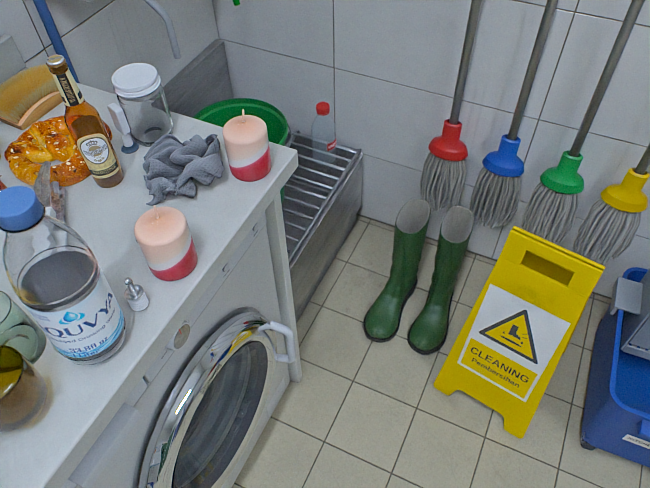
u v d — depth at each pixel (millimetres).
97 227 859
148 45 1484
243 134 856
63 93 777
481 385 1533
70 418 665
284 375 1575
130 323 748
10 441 649
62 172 905
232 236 845
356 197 1891
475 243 1925
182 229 741
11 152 937
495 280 1352
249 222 883
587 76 1343
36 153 943
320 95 1754
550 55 1346
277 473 1499
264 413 1517
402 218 1659
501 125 1545
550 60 1354
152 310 760
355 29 1530
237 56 1790
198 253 823
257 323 1125
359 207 1970
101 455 778
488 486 1468
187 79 1636
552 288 1274
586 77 1346
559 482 1471
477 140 1616
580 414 1587
